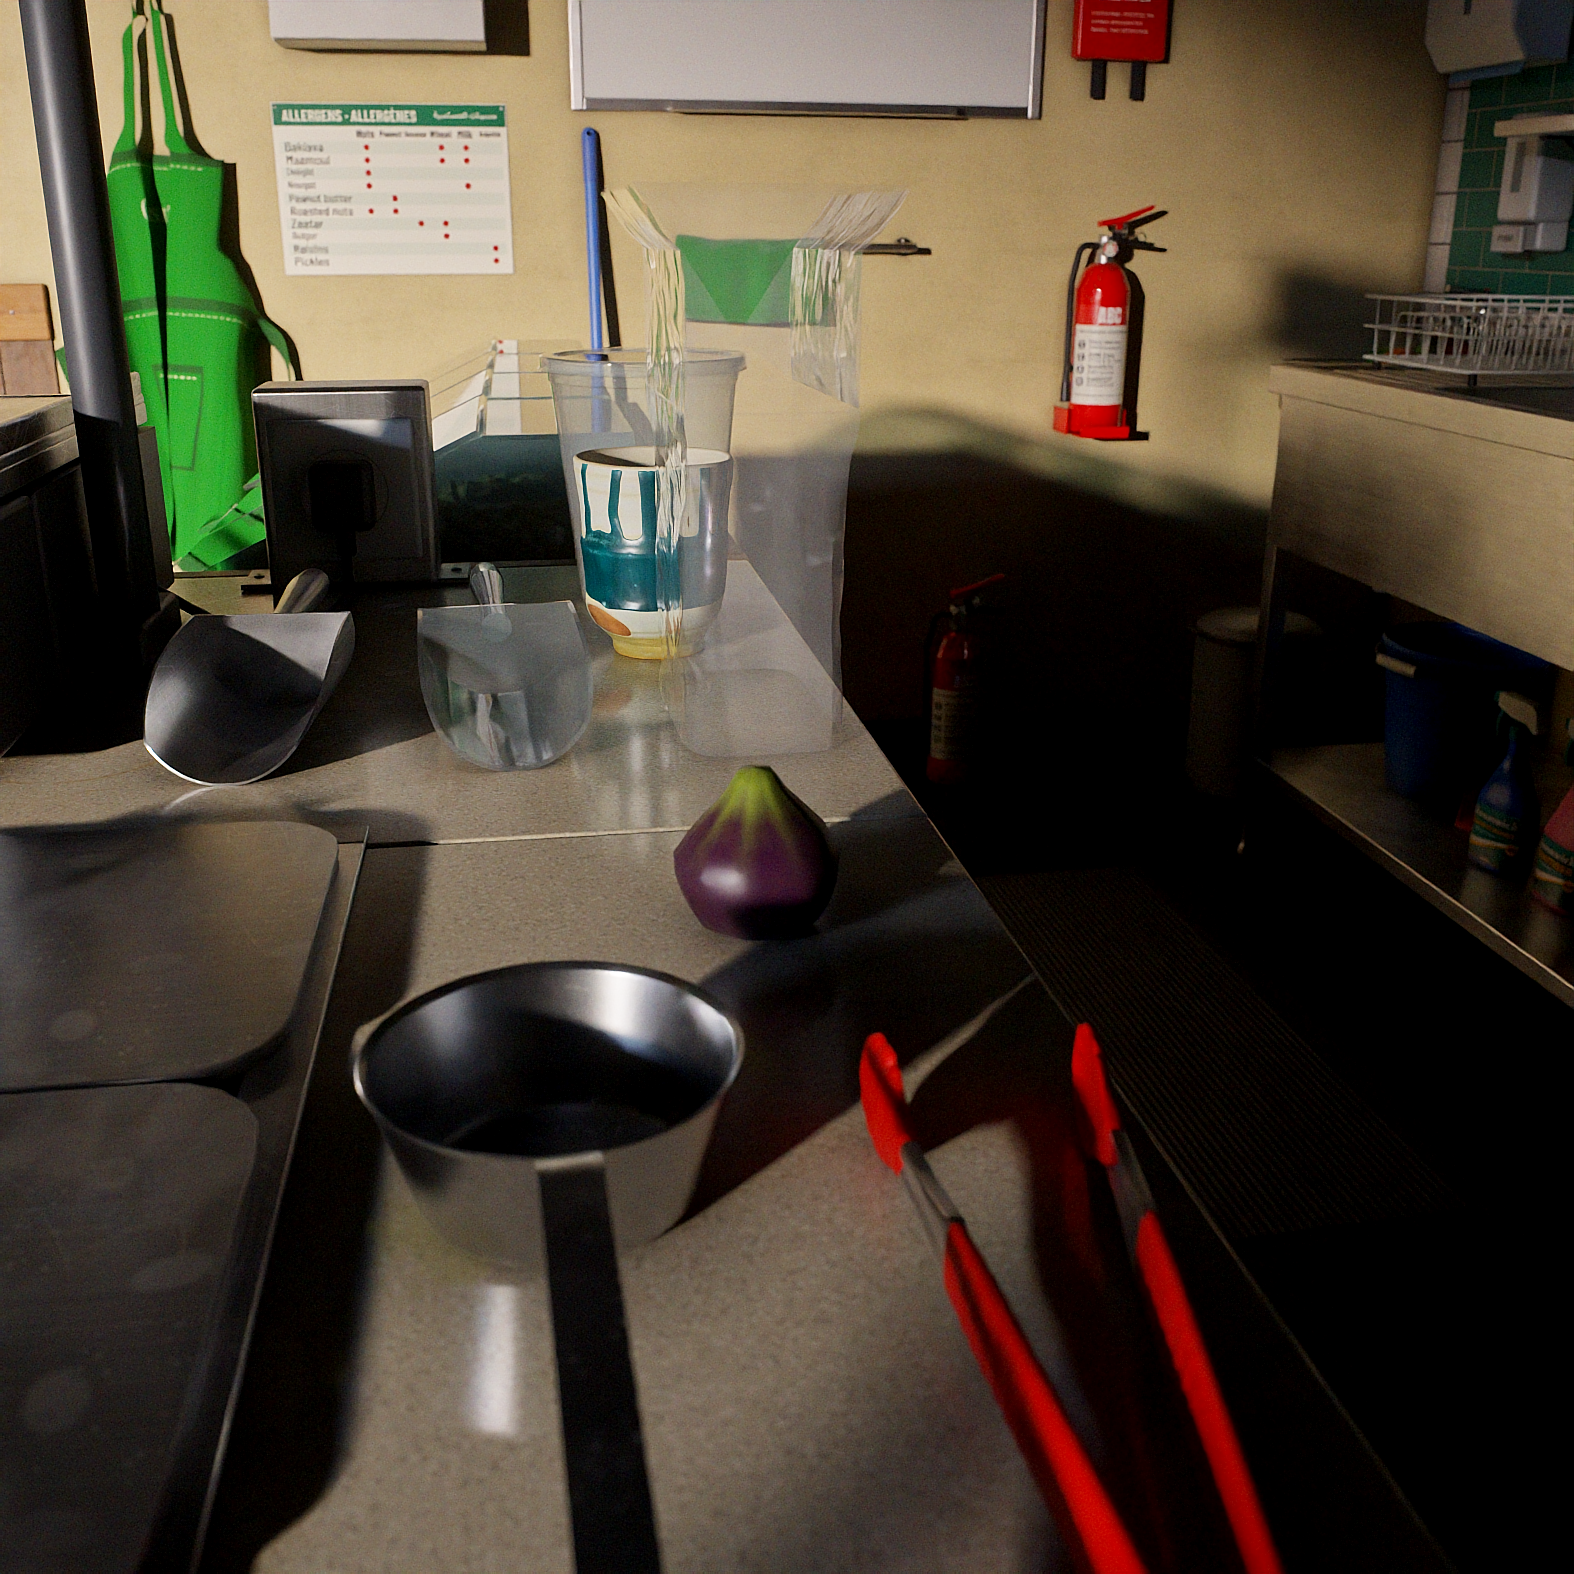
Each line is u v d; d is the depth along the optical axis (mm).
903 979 444
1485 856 2286
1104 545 3254
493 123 2773
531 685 728
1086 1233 331
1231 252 3088
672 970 449
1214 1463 244
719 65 2797
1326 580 3370
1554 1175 1884
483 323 2890
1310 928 2562
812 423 3061
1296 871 2791
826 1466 268
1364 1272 1708
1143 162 2997
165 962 431
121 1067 377
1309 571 3356
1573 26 2664
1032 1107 380
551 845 539
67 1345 282
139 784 595
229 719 661
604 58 2760
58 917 459
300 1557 248
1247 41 2952
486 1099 368
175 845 513
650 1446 272
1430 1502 1391
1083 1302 310
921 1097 384
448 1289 312
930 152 2923
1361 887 2723
